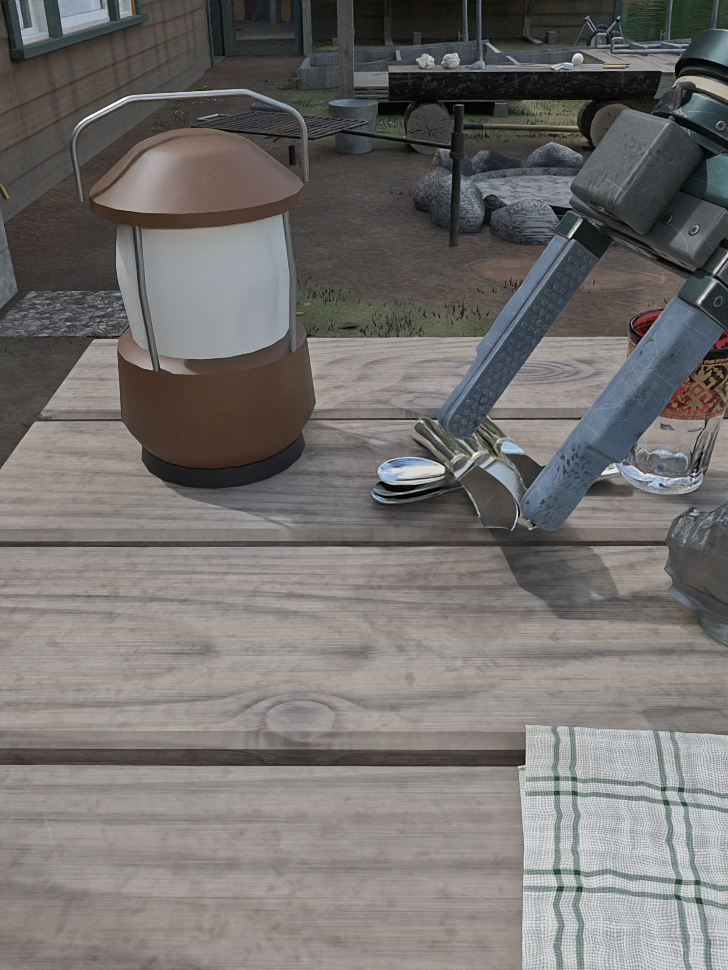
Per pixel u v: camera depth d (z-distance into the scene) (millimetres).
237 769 345
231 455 509
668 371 321
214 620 421
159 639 410
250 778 341
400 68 5039
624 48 6867
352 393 635
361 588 441
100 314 2871
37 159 4261
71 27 4799
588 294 3005
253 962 279
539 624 416
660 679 384
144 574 452
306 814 327
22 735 362
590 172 333
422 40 11418
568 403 618
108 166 4874
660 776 328
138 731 362
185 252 457
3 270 2956
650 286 3070
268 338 500
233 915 293
